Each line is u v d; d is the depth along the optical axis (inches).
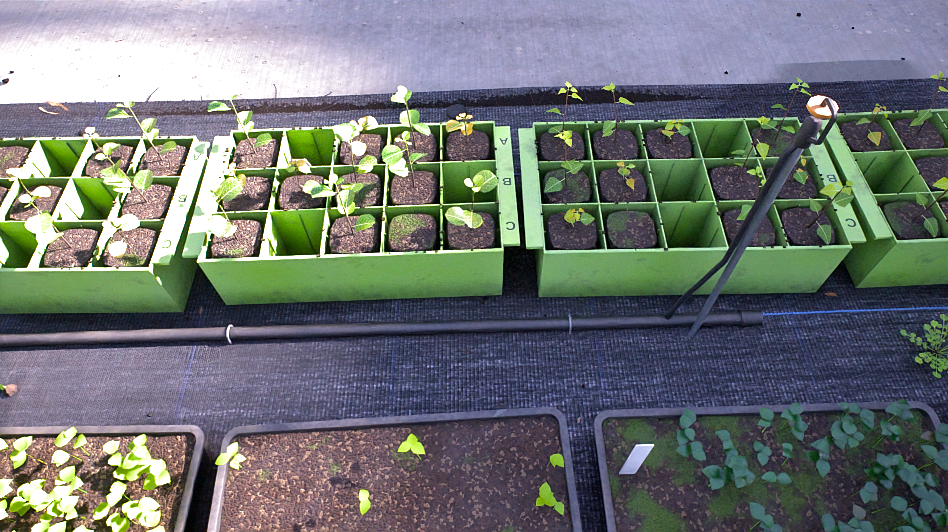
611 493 24.65
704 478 24.91
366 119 31.76
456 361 29.98
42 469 25.58
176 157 32.76
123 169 32.34
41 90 41.37
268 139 32.00
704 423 26.18
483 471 25.19
